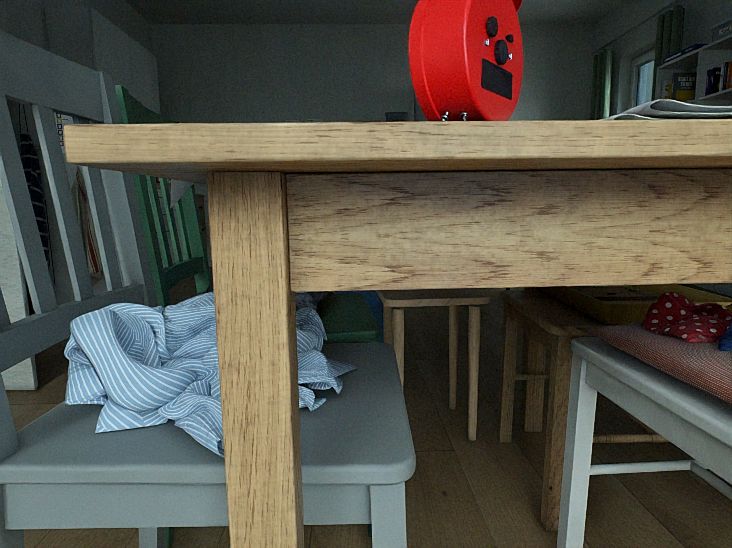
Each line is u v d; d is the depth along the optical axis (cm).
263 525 39.0
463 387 185.7
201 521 48.7
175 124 27.2
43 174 310.1
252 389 37.2
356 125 27.5
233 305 36.1
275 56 547.2
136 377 51.1
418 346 240.4
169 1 478.6
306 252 37.5
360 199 37.0
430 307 331.4
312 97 555.6
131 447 50.2
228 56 545.2
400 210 37.3
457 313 160.3
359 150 27.7
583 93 567.1
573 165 33.8
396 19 533.2
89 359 52.7
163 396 52.6
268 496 38.6
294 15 518.0
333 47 548.3
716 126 28.3
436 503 113.8
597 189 37.6
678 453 134.8
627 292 124.0
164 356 59.1
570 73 563.1
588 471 89.5
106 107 77.1
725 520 106.3
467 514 109.6
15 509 48.4
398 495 46.9
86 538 103.4
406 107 561.5
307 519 48.7
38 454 49.0
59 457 48.3
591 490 118.1
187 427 49.5
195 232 125.8
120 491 48.1
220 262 35.6
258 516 38.8
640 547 98.3
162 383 52.1
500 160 29.1
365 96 557.8
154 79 462.3
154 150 27.3
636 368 71.8
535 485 120.5
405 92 558.9
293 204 36.9
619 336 77.2
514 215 37.7
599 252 38.4
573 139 28.1
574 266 38.5
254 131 27.3
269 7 496.4
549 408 102.3
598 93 518.6
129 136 27.1
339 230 37.3
